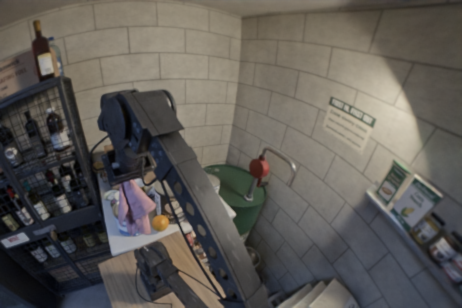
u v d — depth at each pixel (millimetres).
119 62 826
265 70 821
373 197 384
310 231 984
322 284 846
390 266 396
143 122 163
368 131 388
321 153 738
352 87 356
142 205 462
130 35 702
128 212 512
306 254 1054
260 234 1544
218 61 960
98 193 1252
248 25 667
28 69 462
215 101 1221
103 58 774
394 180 276
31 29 442
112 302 557
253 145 1286
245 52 868
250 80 994
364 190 523
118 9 535
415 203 200
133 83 962
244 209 1097
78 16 498
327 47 340
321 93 551
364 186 518
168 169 180
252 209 1111
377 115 303
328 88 492
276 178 1175
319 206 868
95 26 589
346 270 715
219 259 175
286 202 1147
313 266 999
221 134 1481
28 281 1152
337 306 583
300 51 499
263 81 894
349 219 662
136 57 831
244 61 933
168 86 1044
